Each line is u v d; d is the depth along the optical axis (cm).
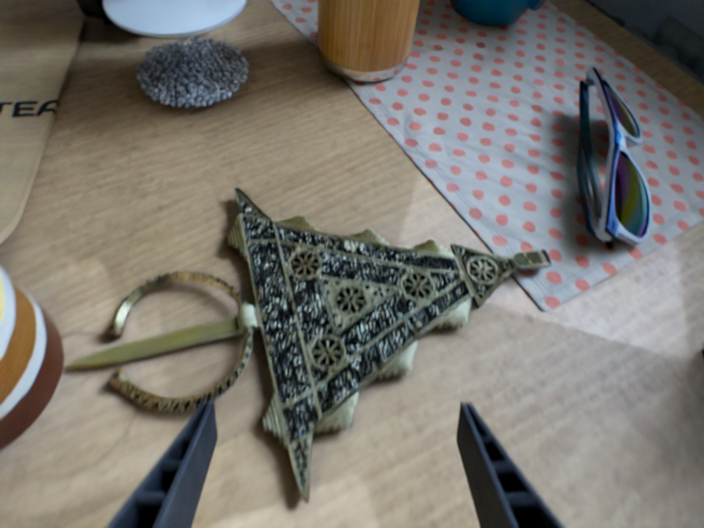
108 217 29.1
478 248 29.4
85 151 31.9
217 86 34.7
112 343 24.8
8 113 32.9
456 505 21.5
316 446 22.6
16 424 21.1
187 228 29.0
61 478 21.2
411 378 24.7
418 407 23.9
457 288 26.8
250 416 23.2
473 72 38.8
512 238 29.8
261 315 25.2
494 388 24.6
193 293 26.6
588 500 21.9
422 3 44.0
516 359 25.6
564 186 32.4
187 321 25.7
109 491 21.0
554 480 22.3
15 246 27.6
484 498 13.9
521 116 36.1
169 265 27.5
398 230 29.8
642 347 26.3
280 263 27.1
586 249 29.6
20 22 38.8
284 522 20.8
